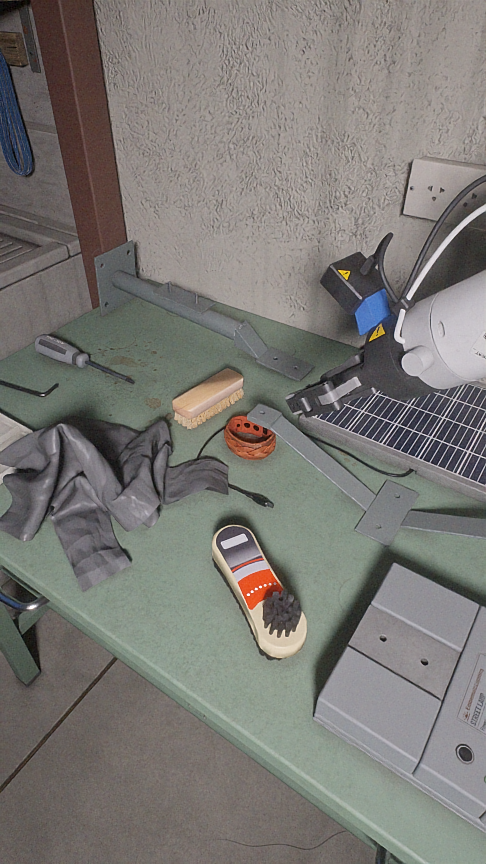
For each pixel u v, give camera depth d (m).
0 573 1.441
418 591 0.542
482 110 0.674
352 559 0.626
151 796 1.096
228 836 1.045
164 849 1.030
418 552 0.633
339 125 0.780
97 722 1.202
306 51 0.751
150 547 0.640
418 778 0.440
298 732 0.487
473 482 0.693
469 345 0.381
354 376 0.475
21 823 1.063
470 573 0.611
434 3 0.643
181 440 0.782
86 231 1.072
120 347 0.970
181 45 0.849
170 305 0.976
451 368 0.405
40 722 1.203
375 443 0.750
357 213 0.837
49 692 1.252
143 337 0.995
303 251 0.928
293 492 0.705
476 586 0.598
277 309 1.029
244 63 0.809
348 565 0.620
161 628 0.563
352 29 0.705
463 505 0.687
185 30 0.832
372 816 0.439
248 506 0.687
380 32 0.690
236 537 0.604
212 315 0.943
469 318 0.374
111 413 0.829
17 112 1.086
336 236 0.878
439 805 0.444
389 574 0.557
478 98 0.669
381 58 0.705
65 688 1.259
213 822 1.062
